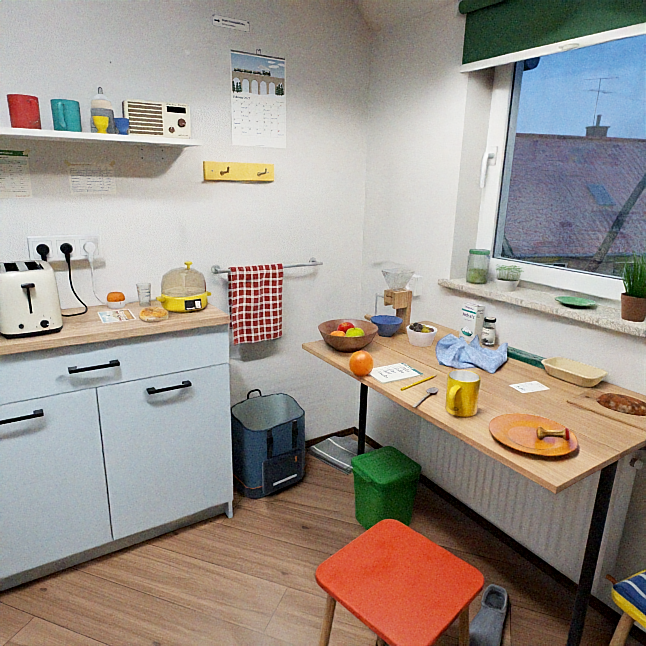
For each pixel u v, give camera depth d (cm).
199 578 169.0
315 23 201.7
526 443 111.2
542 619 156.1
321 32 204.0
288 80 201.3
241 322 208.0
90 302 181.0
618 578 153.2
